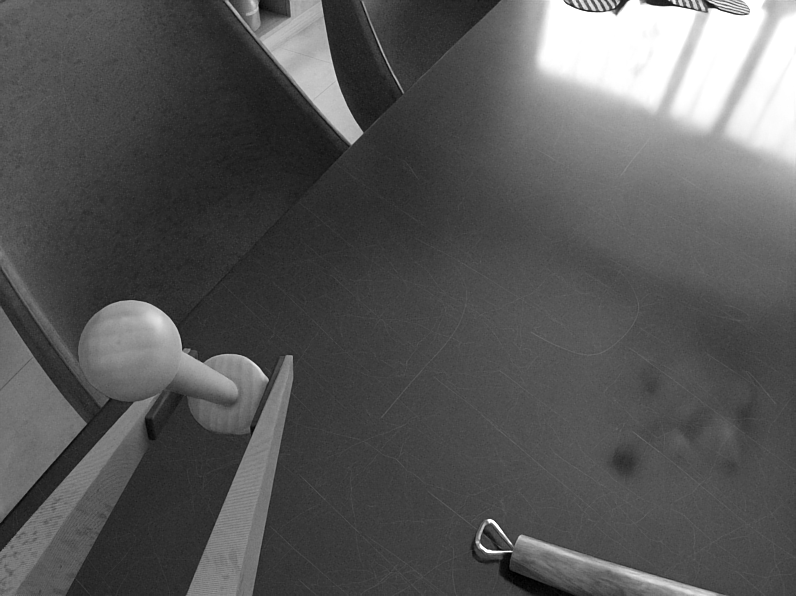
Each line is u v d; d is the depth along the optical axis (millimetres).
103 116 604
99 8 556
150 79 643
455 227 471
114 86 604
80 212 615
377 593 302
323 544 317
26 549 90
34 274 571
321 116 759
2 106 499
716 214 499
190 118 715
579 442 361
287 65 1991
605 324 418
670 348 408
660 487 344
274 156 818
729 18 763
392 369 388
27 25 496
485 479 344
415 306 420
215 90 726
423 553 316
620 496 340
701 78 646
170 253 745
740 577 311
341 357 392
